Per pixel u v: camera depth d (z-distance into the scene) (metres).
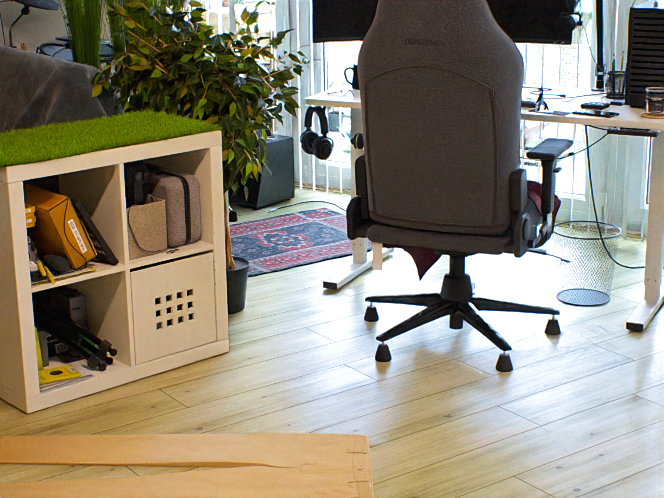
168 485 3.427
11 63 4.860
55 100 4.503
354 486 3.415
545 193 4.265
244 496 3.362
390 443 3.694
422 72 3.969
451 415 3.883
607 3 5.634
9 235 3.768
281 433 3.748
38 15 6.770
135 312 4.115
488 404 3.961
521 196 4.077
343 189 6.710
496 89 3.930
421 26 3.921
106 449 3.655
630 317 4.625
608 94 4.796
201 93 4.477
